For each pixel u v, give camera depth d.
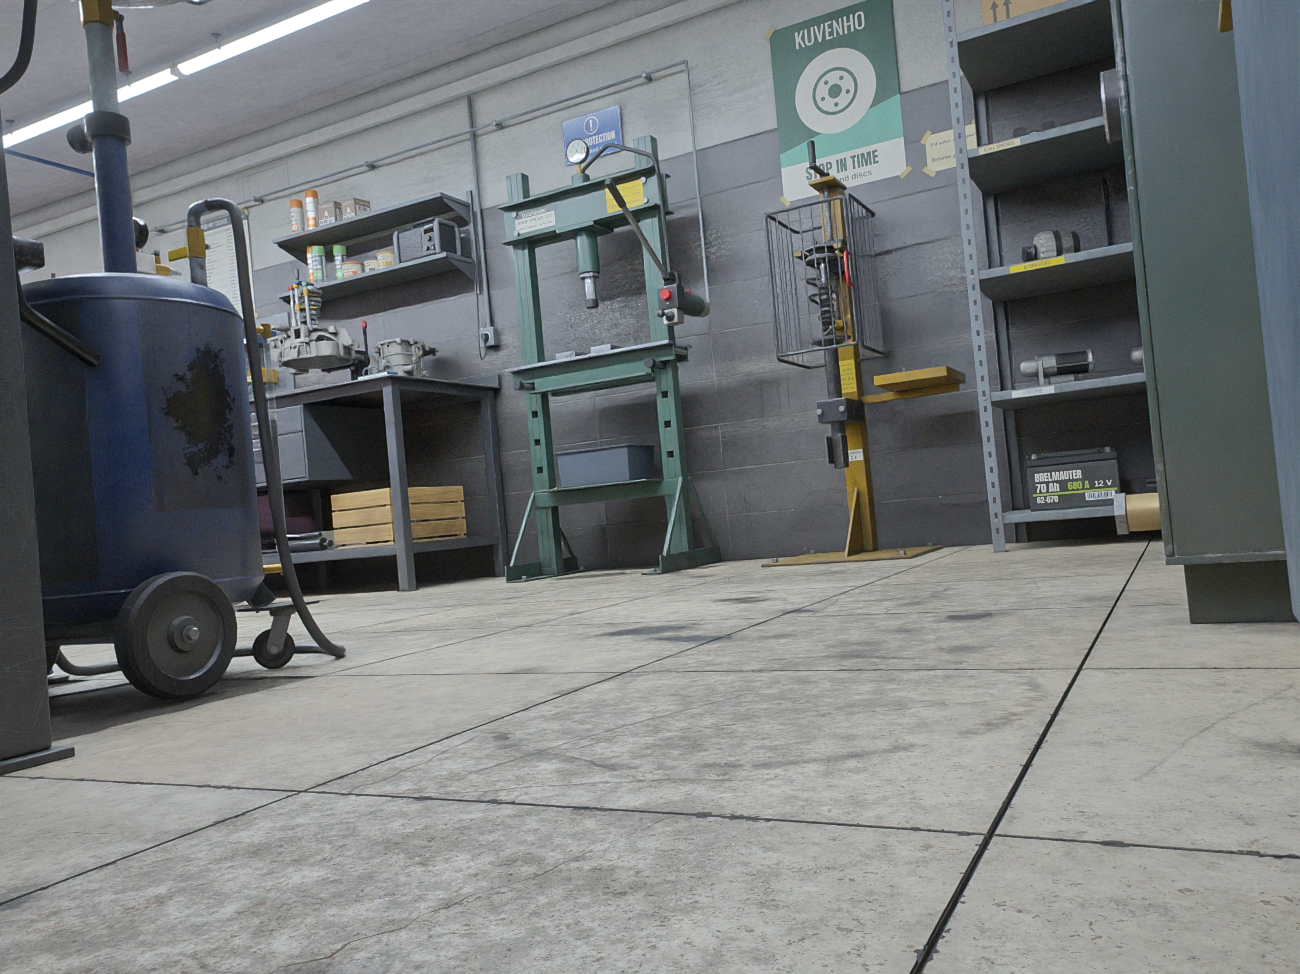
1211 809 0.659
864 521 3.832
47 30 4.388
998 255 3.779
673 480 4.050
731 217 4.288
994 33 3.319
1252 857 0.575
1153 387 1.386
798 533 4.177
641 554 4.521
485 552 4.921
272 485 1.858
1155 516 1.472
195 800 0.931
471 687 1.446
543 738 1.054
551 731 1.086
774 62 4.186
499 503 4.809
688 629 1.917
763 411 4.238
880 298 4.001
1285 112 0.542
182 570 1.702
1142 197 1.388
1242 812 0.649
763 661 1.439
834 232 3.865
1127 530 1.495
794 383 4.172
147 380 1.692
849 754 0.875
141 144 5.635
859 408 3.778
